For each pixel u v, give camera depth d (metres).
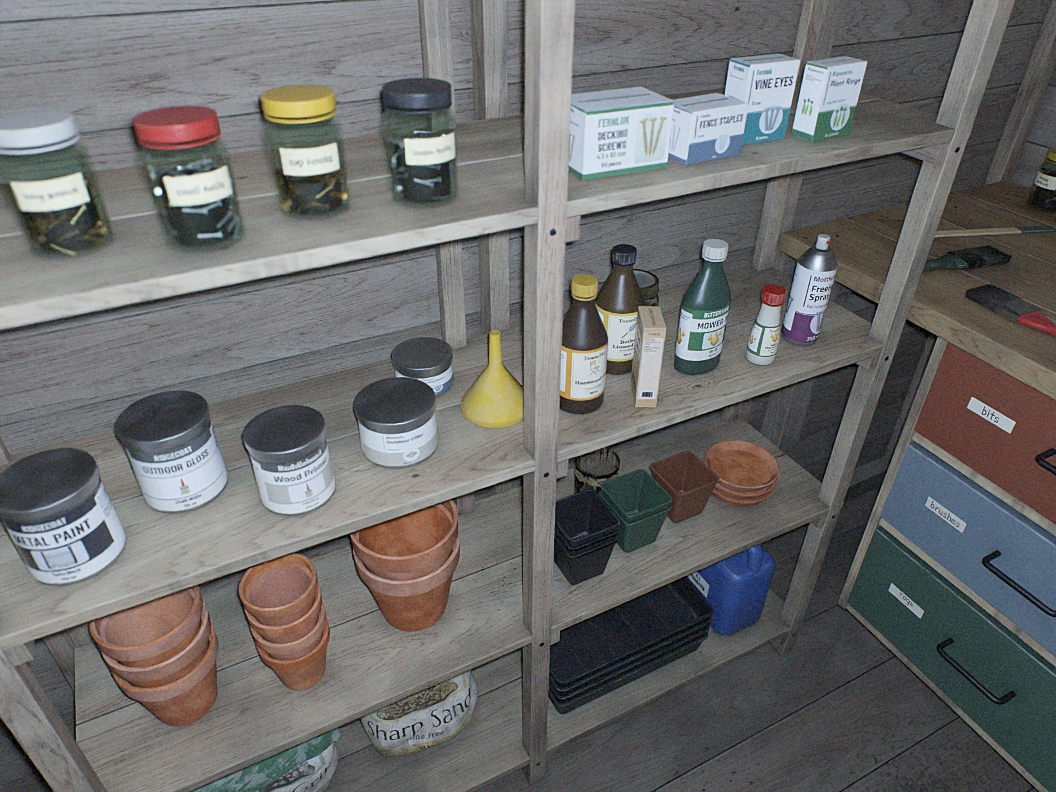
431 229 0.721
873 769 1.464
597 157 0.820
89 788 0.898
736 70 0.904
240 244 0.685
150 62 0.852
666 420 1.043
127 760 1.004
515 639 1.164
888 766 1.468
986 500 1.213
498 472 0.943
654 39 1.132
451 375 1.084
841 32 1.290
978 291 1.190
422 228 0.718
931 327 1.180
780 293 1.085
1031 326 1.119
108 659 0.942
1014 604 1.217
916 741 1.511
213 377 1.088
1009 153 1.644
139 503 0.892
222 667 1.121
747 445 1.474
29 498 0.741
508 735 1.414
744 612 1.560
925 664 1.422
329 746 1.262
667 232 1.345
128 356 1.015
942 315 1.158
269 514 0.879
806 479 1.472
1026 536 1.167
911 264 1.117
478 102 1.036
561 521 1.259
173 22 0.842
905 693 1.598
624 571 1.278
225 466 0.923
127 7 0.816
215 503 0.893
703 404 1.064
